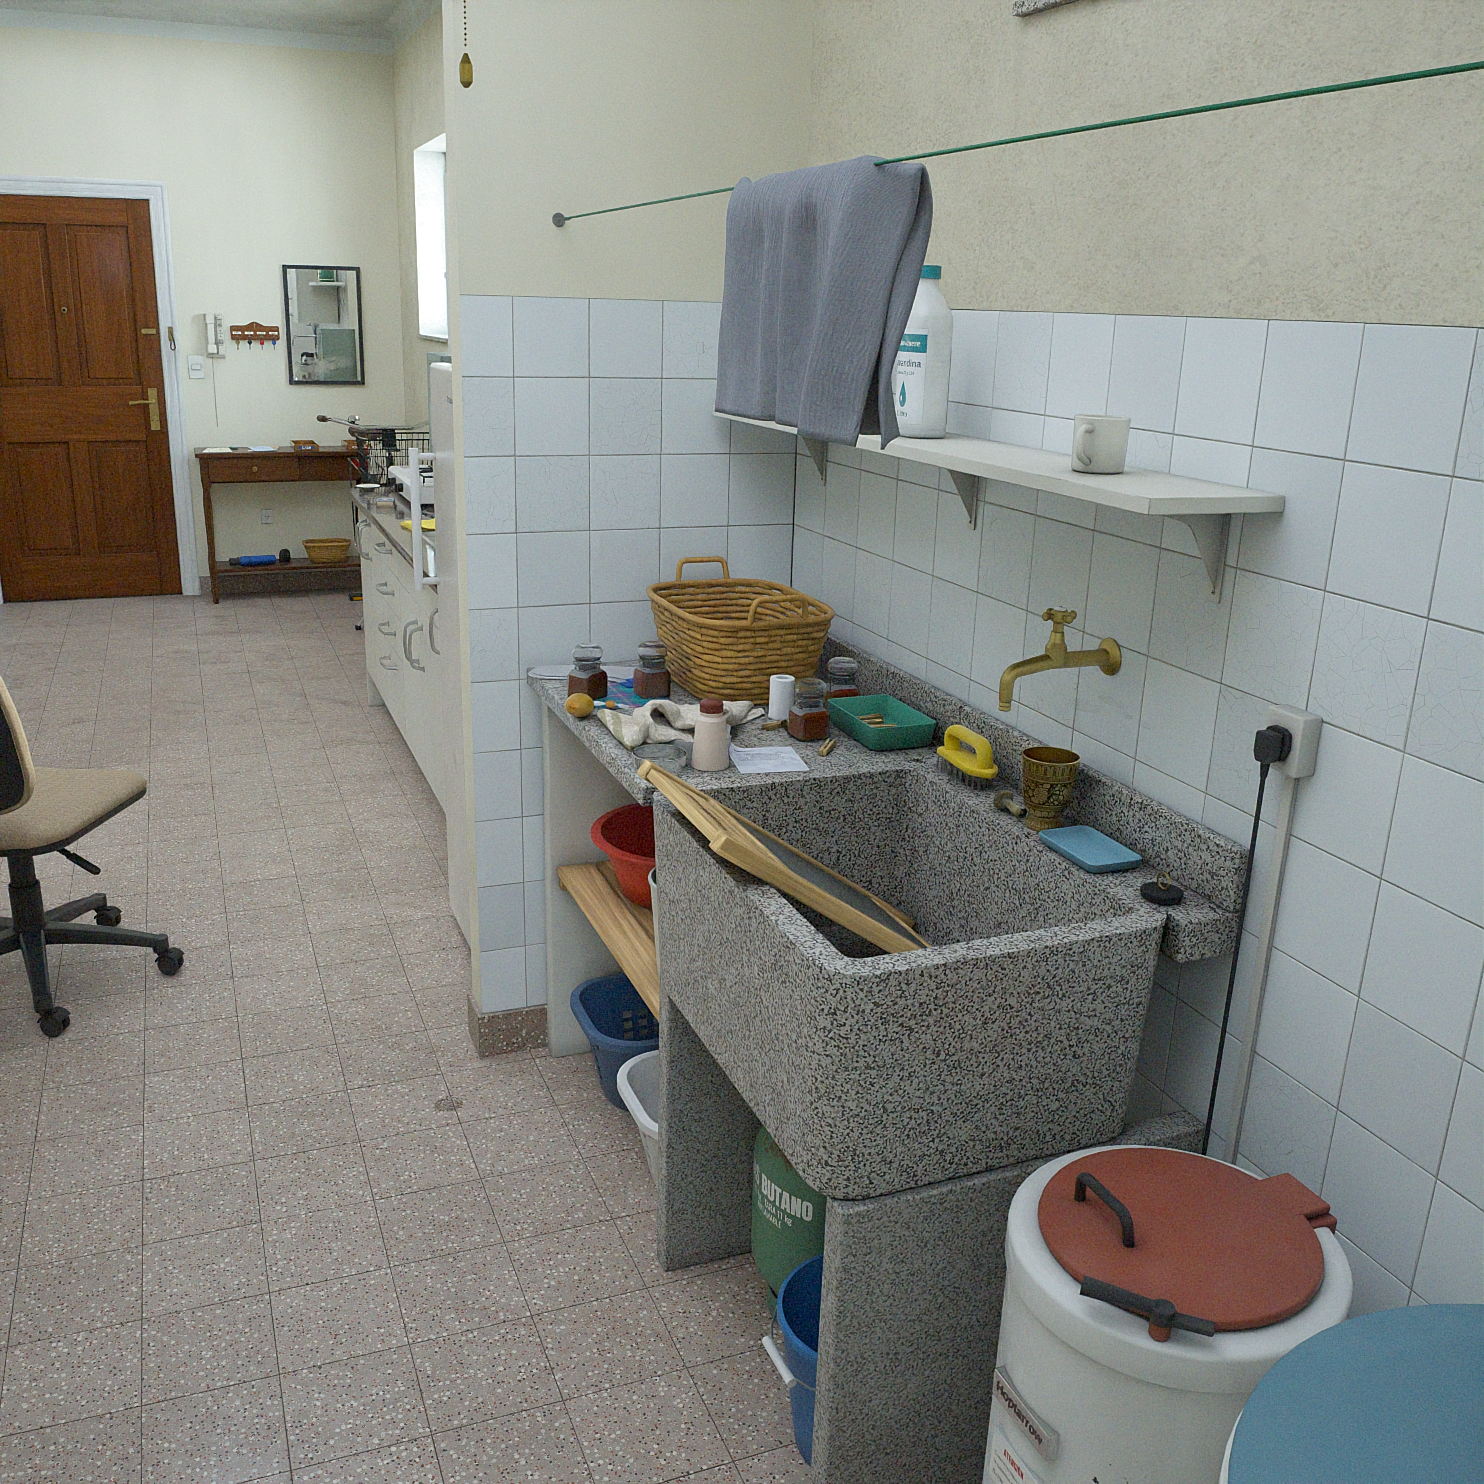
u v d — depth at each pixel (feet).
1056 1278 4.669
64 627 22.102
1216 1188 5.061
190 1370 6.913
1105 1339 4.460
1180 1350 4.362
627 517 9.195
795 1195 6.898
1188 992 6.148
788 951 5.385
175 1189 8.329
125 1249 7.780
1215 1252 4.705
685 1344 7.230
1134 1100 6.588
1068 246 6.467
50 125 21.808
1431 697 4.781
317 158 23.444
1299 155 5.100
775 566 9.712
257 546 24.953
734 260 5.720
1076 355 6.492
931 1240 5.597
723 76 8.578
